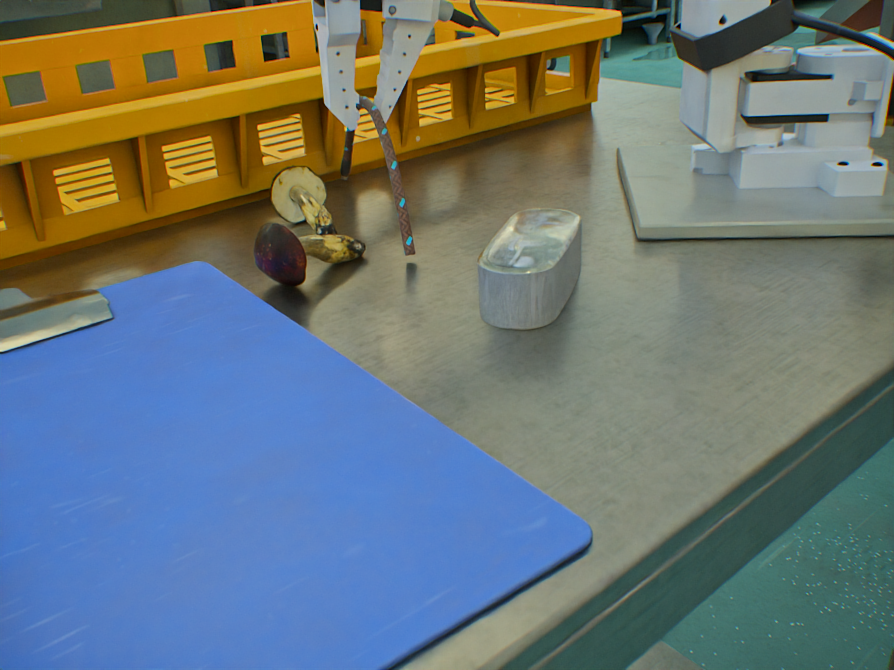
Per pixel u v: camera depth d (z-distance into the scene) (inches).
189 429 13.08
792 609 53.62
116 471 12.22
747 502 11.82
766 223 18.61
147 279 18.45
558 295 15.85
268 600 9.80
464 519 10.85
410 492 11.40
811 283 16.65
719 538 11.56
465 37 204.82
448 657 9.08
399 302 16.97
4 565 10.59
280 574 10.16
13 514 11.48
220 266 19.18
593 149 25.73
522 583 9.85
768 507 12.32
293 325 16.06
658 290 16.77
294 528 10.89
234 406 13.60
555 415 13.06
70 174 25.99
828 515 61.15
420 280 17.86
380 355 15.07
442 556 10.28
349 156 23.08
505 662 9.07
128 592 10.04
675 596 11.23
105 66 166.00
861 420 13.66
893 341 14.47
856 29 104.79
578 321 15.79
